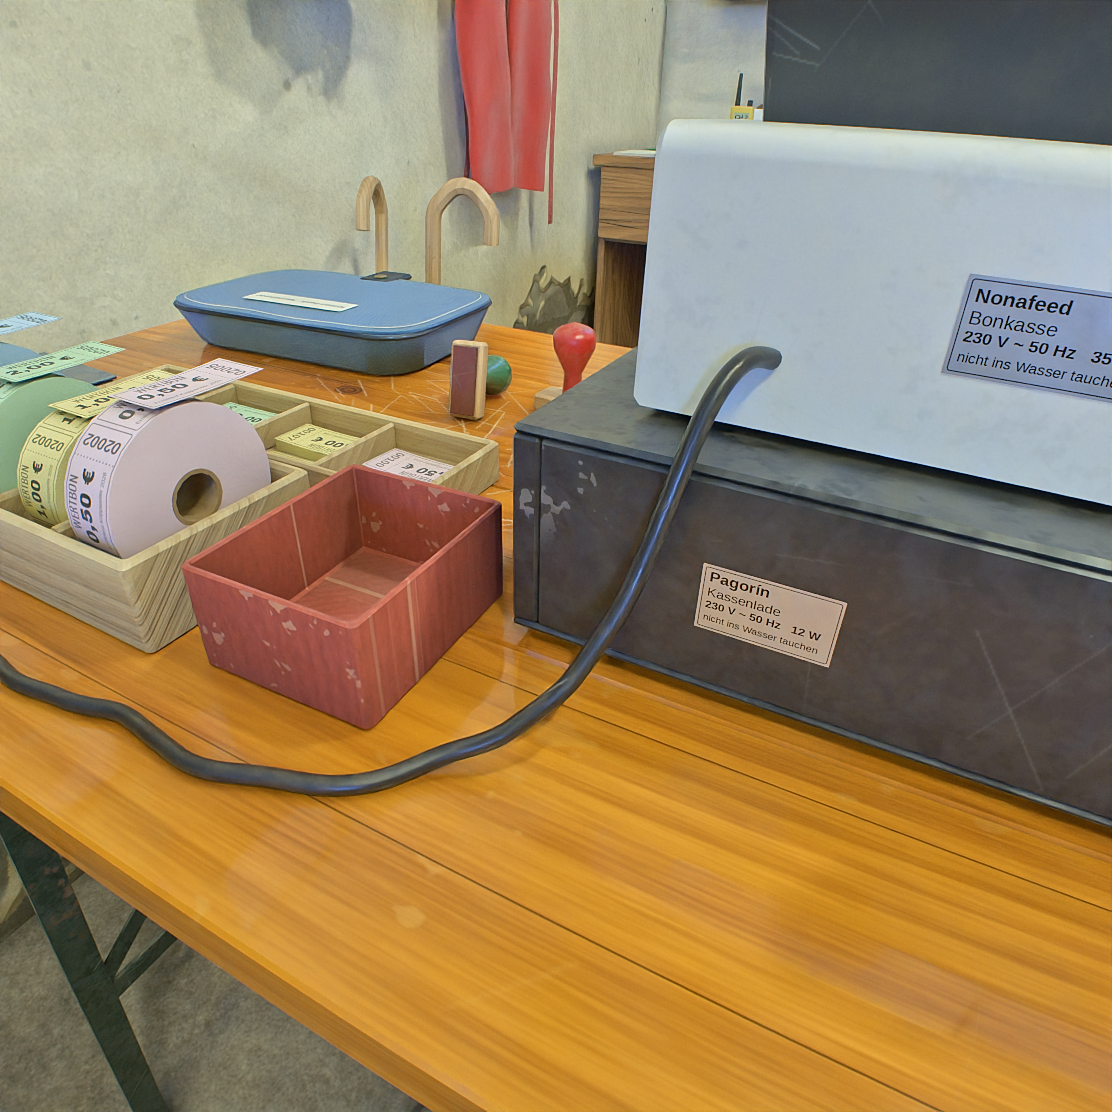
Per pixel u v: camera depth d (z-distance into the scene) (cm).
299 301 64.3
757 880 22.8
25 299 79.0
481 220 150.3
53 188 78.2
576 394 30.3
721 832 24.3
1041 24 20.1
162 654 31.2
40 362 36.8
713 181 23.3
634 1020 19.2
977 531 21.6
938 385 23.0
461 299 66.8
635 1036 18.8
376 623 26.2
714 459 25.2
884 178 21.1
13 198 75.1
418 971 20.2
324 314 61.4
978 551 21.7
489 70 127.3
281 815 24.4
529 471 28.2
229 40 91.2
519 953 20.7
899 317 22.7
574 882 22.6
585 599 29.9
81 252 82.9
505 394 58.9
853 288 22.9
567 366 52.2
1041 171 19.3
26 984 92.3
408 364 61.3
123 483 29.5
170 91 86.5
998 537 21.3
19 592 34.7
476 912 21.7
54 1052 85.6
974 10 20.6
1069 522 22.1
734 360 23.6
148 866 22.6
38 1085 82.5
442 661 31.3
